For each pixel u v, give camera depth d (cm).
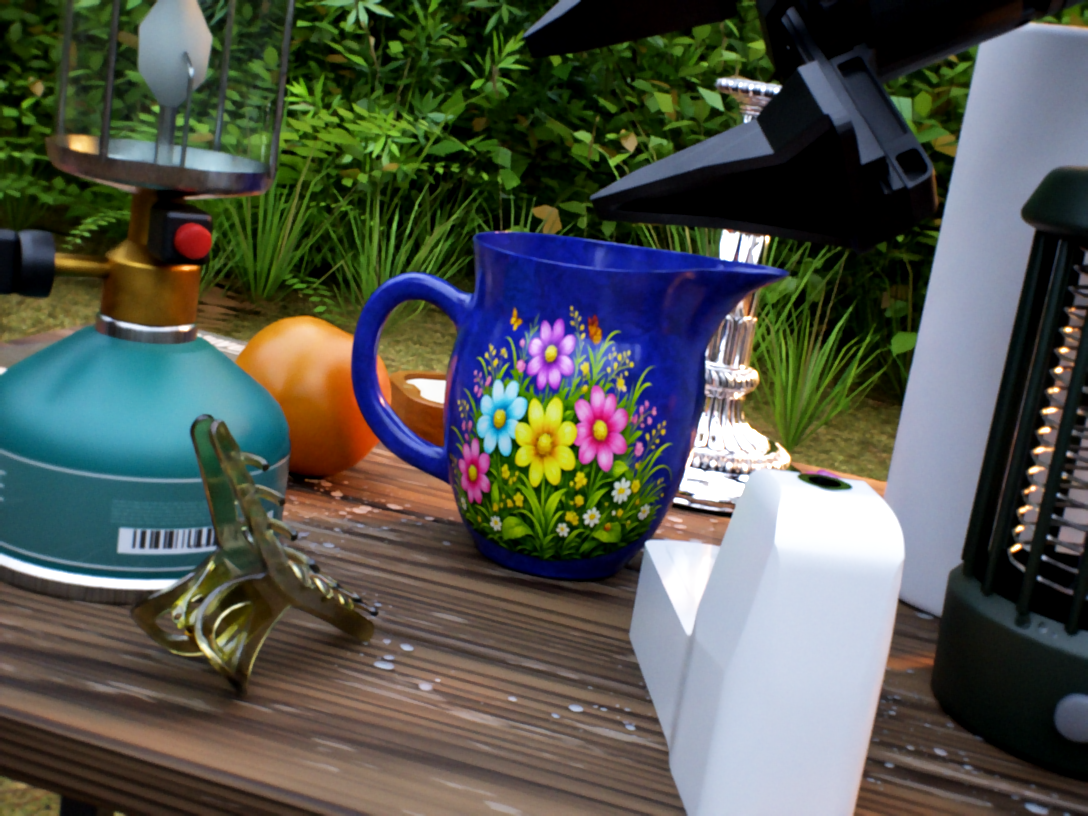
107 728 39.0
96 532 46.5
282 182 306.0
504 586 54.2
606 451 52.7
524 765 40.7
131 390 47.4
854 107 43.9
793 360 247.9
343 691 43.4
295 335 61.2
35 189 301.8
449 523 60.9
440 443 71.3
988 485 48.3
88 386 47.3
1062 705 44.3
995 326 55.8
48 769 38.9
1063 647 44.9
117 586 46.9
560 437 52.4
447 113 296.4
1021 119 54.7
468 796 38.5
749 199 46.8
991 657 46.7
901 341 279.6
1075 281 50.8
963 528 57.2
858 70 46.3
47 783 39.0
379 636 47.9
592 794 39.6
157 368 48.3
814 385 255.8
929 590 58.3
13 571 47.1
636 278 51.7
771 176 46.1
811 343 249.1
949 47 47.2
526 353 52.6
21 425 46.7
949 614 49.1
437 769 39.6
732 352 70.3
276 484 50.5
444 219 319.7
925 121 265.0
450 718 42.8
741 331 70.2
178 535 47.3
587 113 353.8
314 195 306.4
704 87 409.8
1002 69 55.6
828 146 43.7
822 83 42.4
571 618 52.1
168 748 38.5
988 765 45.5
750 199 46.8
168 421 47.1
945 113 329.4
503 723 43.0
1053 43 53.7
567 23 51.0
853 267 313.8
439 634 48.8
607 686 47.2
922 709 49.0
